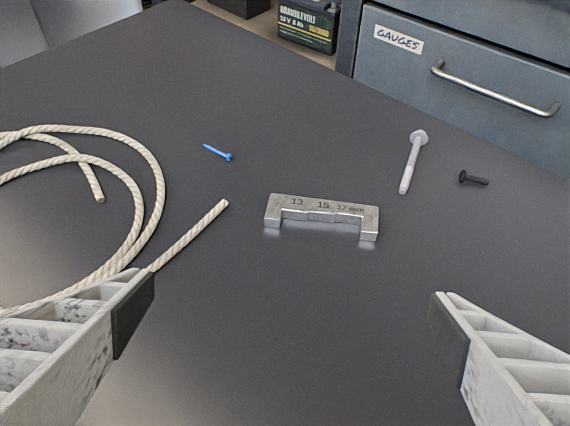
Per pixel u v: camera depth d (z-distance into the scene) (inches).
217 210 16.24
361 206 16.16
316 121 20.14
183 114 20.35
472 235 15.96
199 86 21.83
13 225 15.99
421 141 18.70
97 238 15.66
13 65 22.84
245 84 21.99
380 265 15.07
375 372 12.67
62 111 20.38
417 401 12.16
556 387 2.84
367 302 14.14
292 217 16.26
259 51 24.05
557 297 14.35
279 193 17.19
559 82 24.64
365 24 30.32
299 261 15.13
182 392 12.24
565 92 24.74
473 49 26.62
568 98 24.81
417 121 20.24
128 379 12.45
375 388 12.38
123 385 12.34
